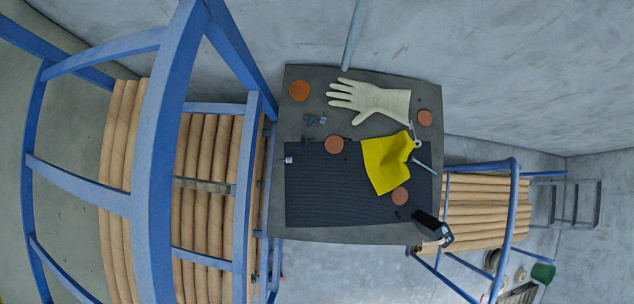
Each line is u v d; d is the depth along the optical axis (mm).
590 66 239
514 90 596
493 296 389
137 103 469
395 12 410
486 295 1256
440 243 460
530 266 1326
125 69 694
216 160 795
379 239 613
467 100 808
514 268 1333
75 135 472
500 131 1145
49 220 323
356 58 650
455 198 1153
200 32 224
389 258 1369
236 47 337
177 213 783
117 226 442
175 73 195
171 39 187
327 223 616
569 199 1303
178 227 782
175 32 188
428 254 1168
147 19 422
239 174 512
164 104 186
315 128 647
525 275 1248
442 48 503
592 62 219
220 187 490
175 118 209
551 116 678
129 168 453
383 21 451
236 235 496
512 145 1455
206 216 796
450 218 1091
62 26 285
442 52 522
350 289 1345
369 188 626
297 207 620
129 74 728
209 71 807
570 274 956
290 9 444
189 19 193
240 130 810
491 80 589
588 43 182
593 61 213
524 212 1093
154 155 178
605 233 611
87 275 455
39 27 182
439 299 1325
